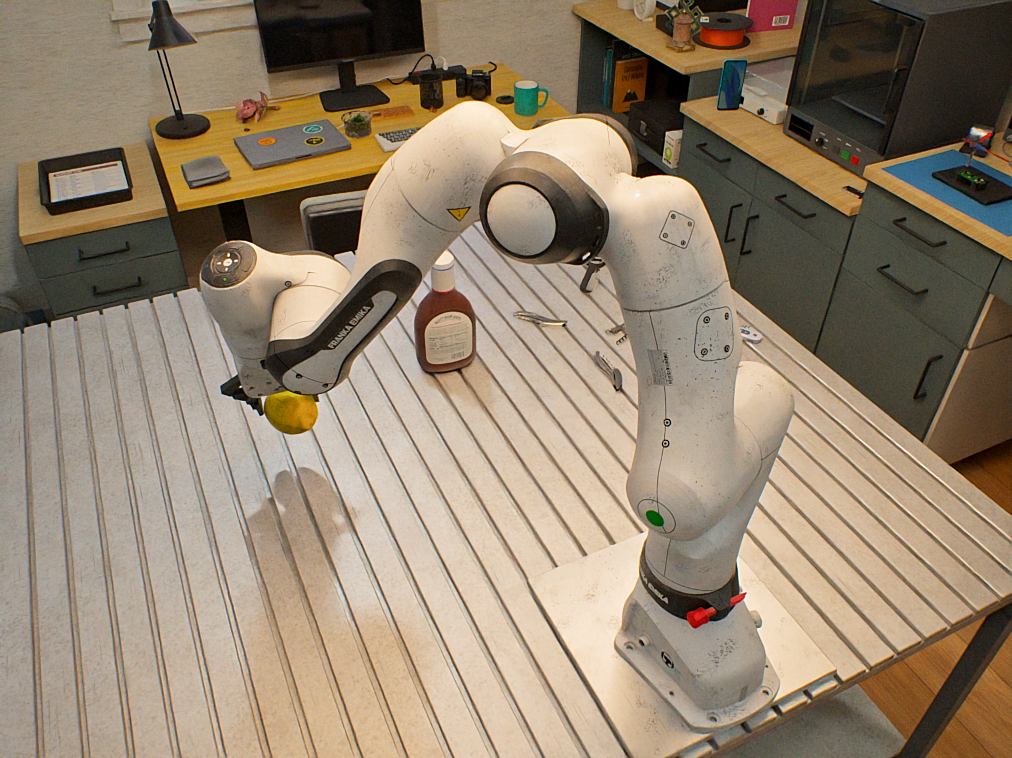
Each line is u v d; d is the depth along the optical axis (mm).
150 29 2529
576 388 1507
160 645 1114
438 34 3068
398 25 2782
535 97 2728
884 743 1638
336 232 2017
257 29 2788
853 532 1262
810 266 2435
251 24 2758
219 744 1009
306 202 1976
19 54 2537
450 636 1111
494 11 3110
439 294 1432
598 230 748
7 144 2666
